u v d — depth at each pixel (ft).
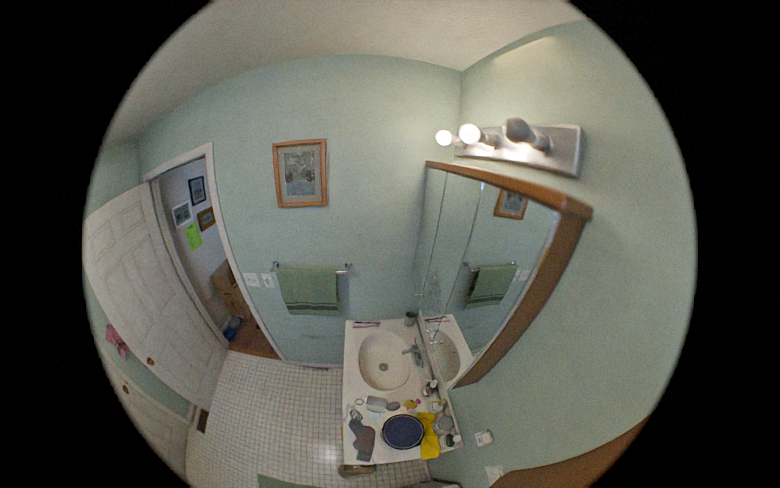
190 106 1.228
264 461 1.926
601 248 0.625
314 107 1.984
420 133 2.382
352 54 1.603
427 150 2.528
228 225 2.624
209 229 4.951
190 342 2.920
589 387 0.477
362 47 1.434
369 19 0.834
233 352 4.825
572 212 0.636
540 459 0.473
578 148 0.628
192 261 4.029
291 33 0.843
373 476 2.336
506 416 1.151
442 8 0.565
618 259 0.493
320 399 4.298
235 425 2.543
